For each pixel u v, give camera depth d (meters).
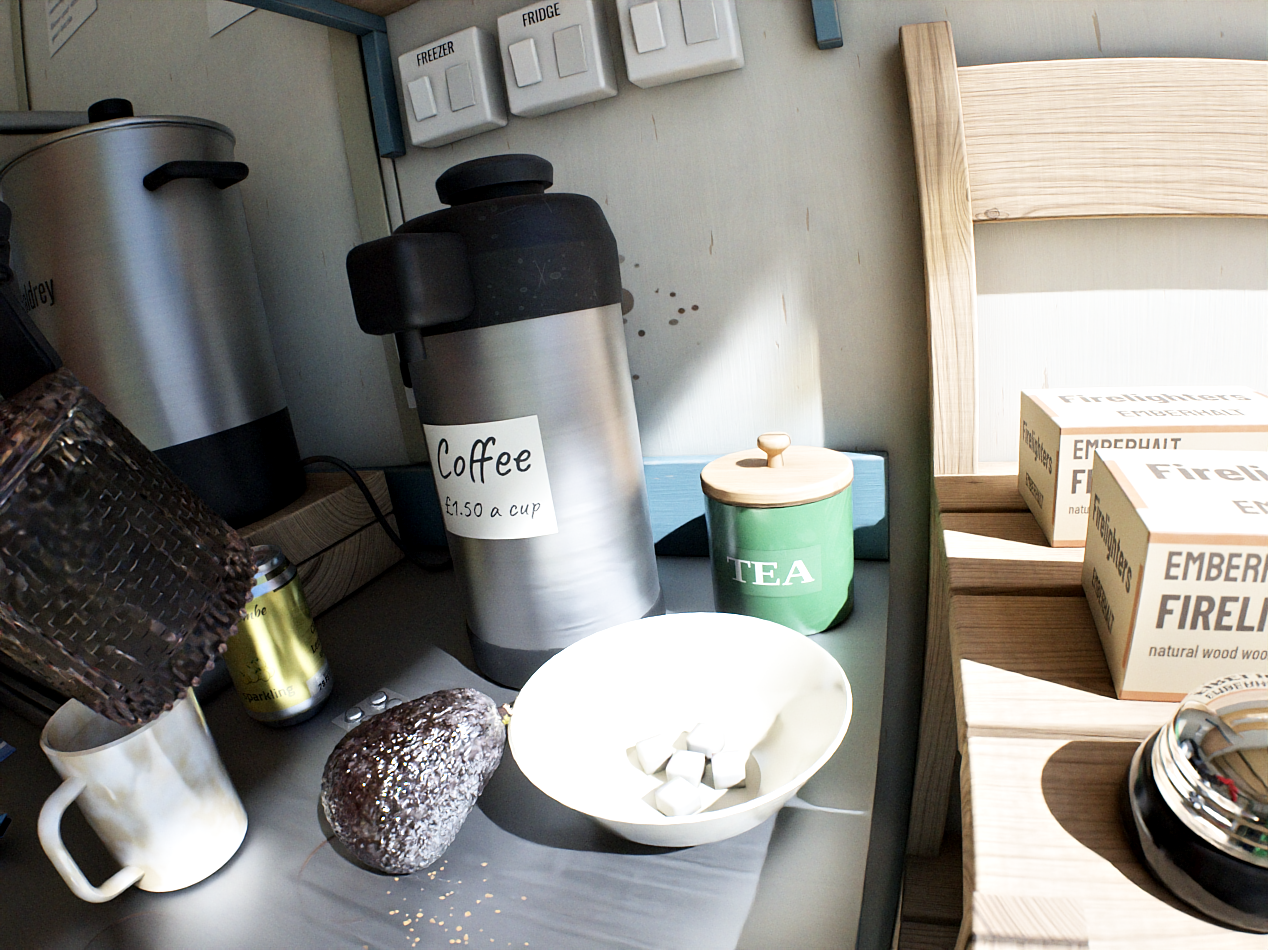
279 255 0.689
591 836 0.301
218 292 0.503
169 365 0.476
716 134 0.480
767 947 0.229
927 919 0.524
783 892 0.253
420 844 0.267
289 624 0.404
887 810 0.632
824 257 0.483
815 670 0.318
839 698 0.287
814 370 0.517
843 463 0.437
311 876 0.291
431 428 0.390
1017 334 0.445
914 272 0.461
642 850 0.288
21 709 0.445
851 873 0.255
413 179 0.593
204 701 0.461
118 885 0.253
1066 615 0.269
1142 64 0.326
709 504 0.449
